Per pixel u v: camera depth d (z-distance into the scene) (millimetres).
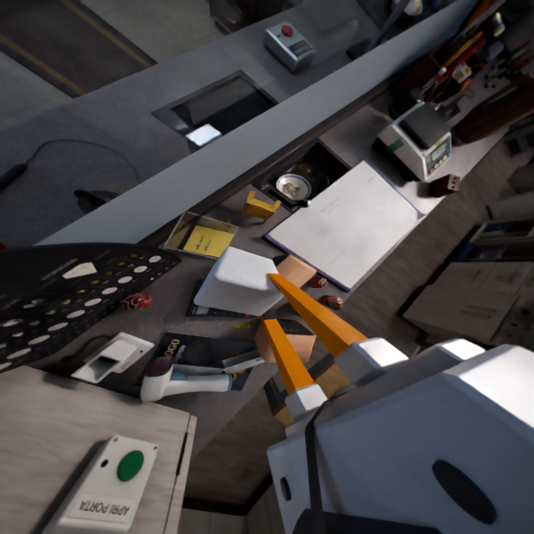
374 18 472
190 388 309
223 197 338
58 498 169
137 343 309
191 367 337
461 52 414
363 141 466
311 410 74
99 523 156
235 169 310
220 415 362
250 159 316
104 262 203
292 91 405
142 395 278
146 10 1175
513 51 581
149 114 322
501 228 1952
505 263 1553
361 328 1711
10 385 230
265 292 114
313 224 416
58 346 274
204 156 216
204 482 1295
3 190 267
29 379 247
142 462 206
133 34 1154
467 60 527
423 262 1959
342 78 284
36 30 1013
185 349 335
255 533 1179
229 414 367
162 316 330
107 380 306
